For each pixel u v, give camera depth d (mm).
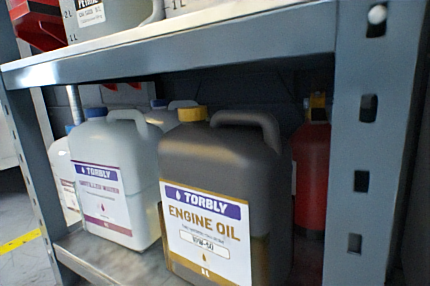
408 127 421
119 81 634
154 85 744
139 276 409
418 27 124
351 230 169
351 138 154
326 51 151
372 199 157
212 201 304
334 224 175
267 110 623
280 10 158
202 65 201
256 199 272
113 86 916
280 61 550
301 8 151
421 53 387
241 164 266
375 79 139
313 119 357
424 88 449
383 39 132
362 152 153
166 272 414
